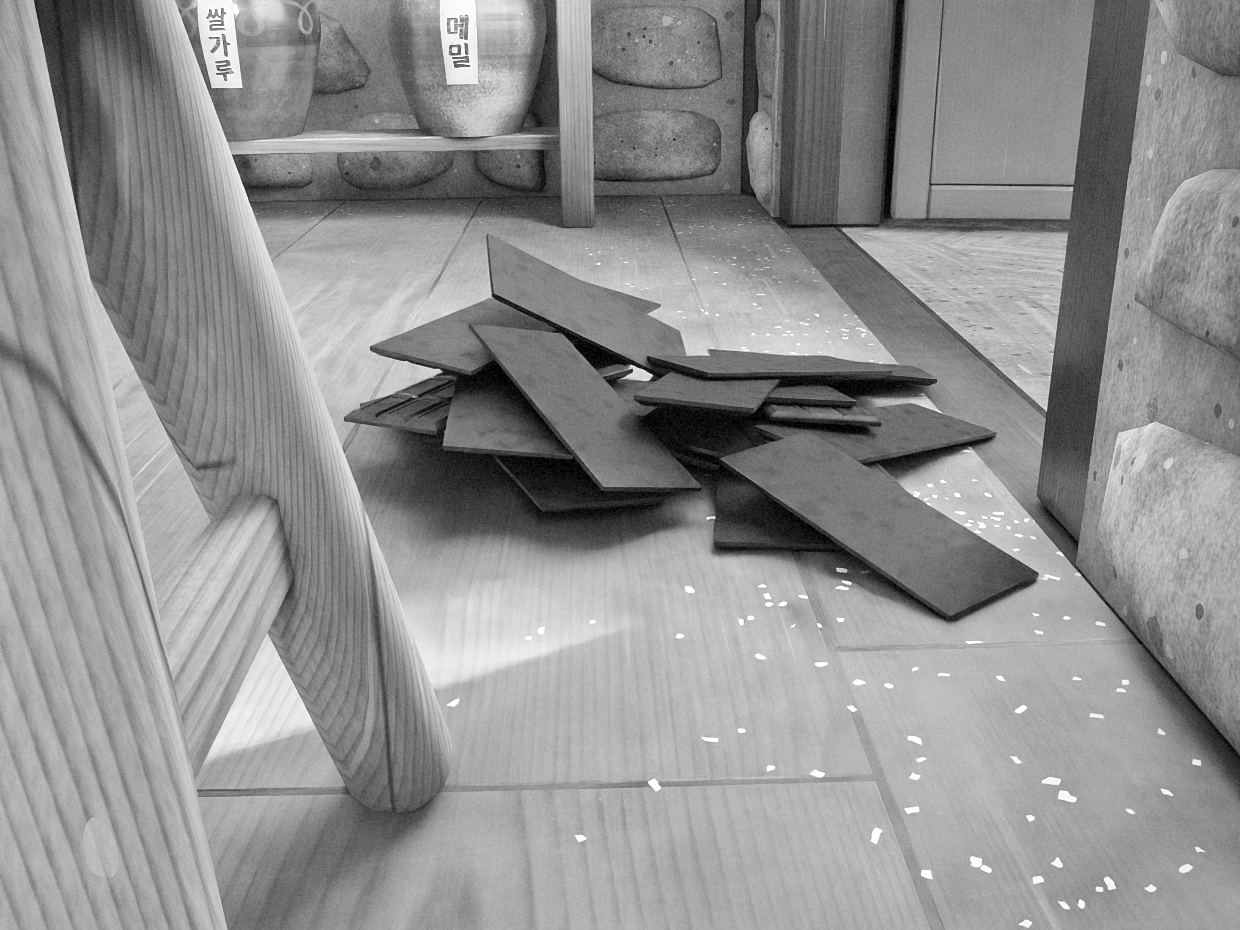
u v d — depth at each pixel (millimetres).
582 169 1594
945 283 1290
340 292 1271
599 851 426
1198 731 491
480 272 1359
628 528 690
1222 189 459
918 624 580
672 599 607
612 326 858
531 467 724
